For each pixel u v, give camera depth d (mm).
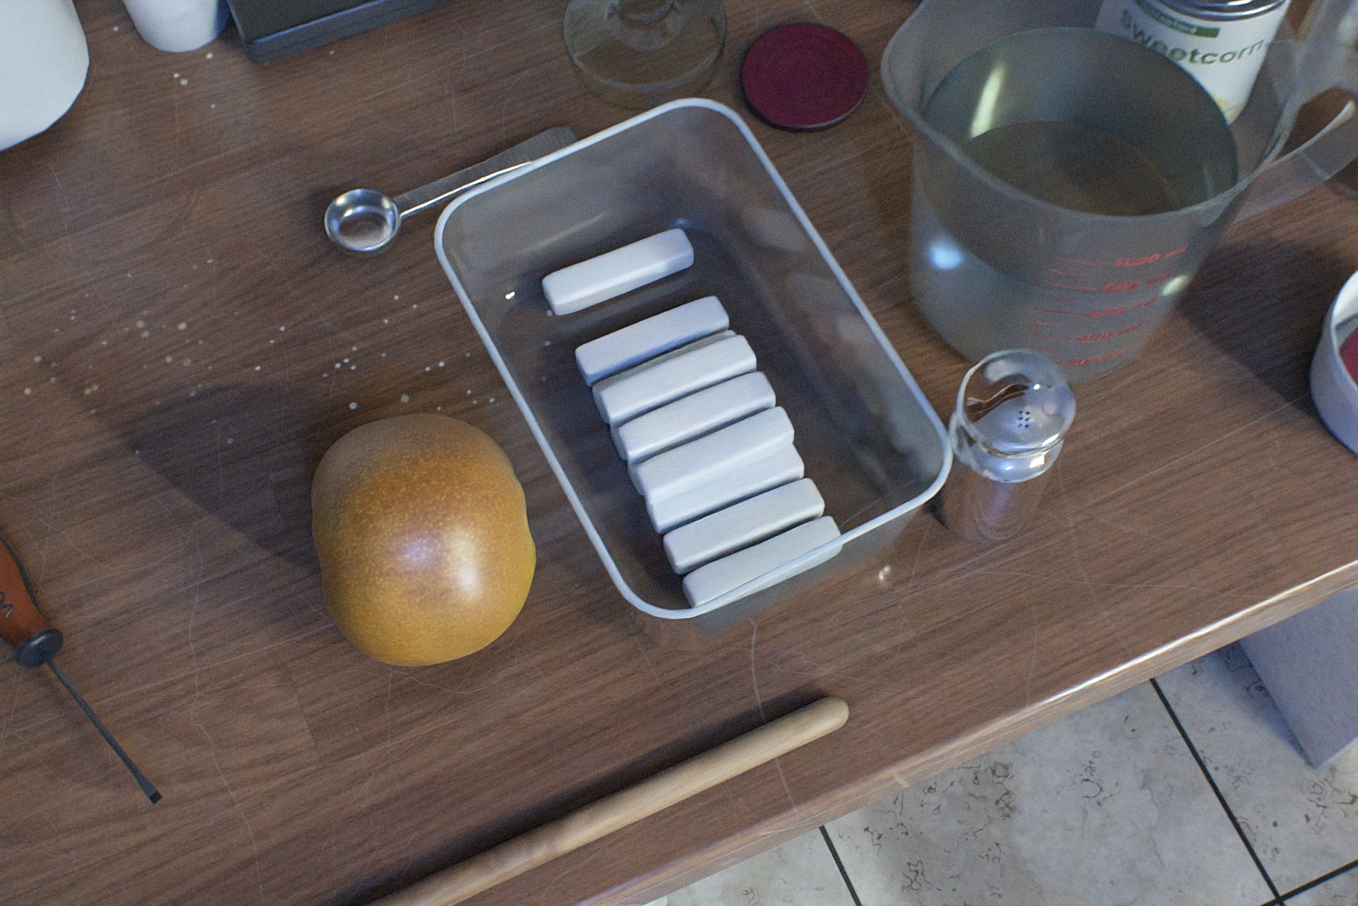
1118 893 1478
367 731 612
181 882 591
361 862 593
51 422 664
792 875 1488
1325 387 642
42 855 595
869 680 617
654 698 616
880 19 739
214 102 726
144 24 724
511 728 612
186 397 668
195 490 652
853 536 568
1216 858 1490
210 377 671
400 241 696
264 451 658
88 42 739
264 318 682
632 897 599
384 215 697
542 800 601
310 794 603
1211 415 659
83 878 592
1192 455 652
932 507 645
